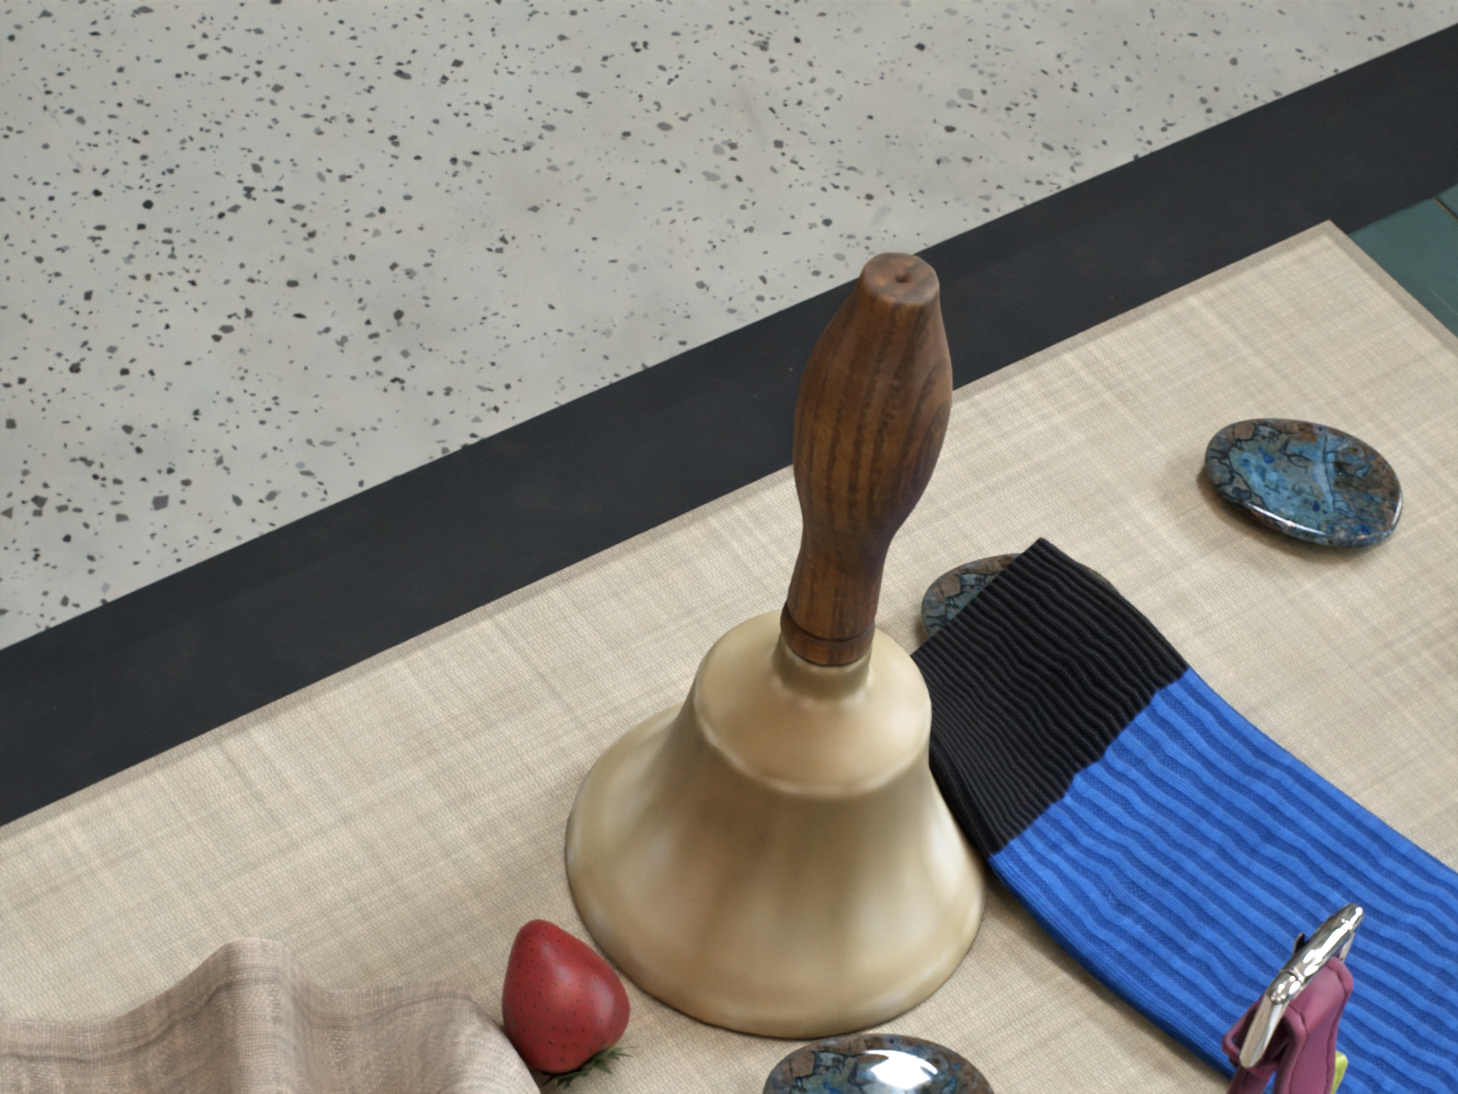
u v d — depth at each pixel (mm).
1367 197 2215
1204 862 701
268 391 1998
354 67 2187
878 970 668
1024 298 2115
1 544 1900
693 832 660
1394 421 797
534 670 719
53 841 677
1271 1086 667
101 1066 643
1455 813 724
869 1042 661
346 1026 655
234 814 686
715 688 651
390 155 2138
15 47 2164
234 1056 621
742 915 661
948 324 2092
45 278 2036
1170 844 703
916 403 584
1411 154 2249
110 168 2102
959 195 2176
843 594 623
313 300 2049
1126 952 684
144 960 661
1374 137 2255
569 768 704
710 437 2008
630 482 1978
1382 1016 680
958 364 2071
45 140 2112
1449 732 738
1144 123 2243
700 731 650
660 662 725
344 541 1925
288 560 1912
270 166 2119
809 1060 656
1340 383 803
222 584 1896
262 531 1928
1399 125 2267
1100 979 681
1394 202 2216
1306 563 765
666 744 671
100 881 672
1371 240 840
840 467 593
